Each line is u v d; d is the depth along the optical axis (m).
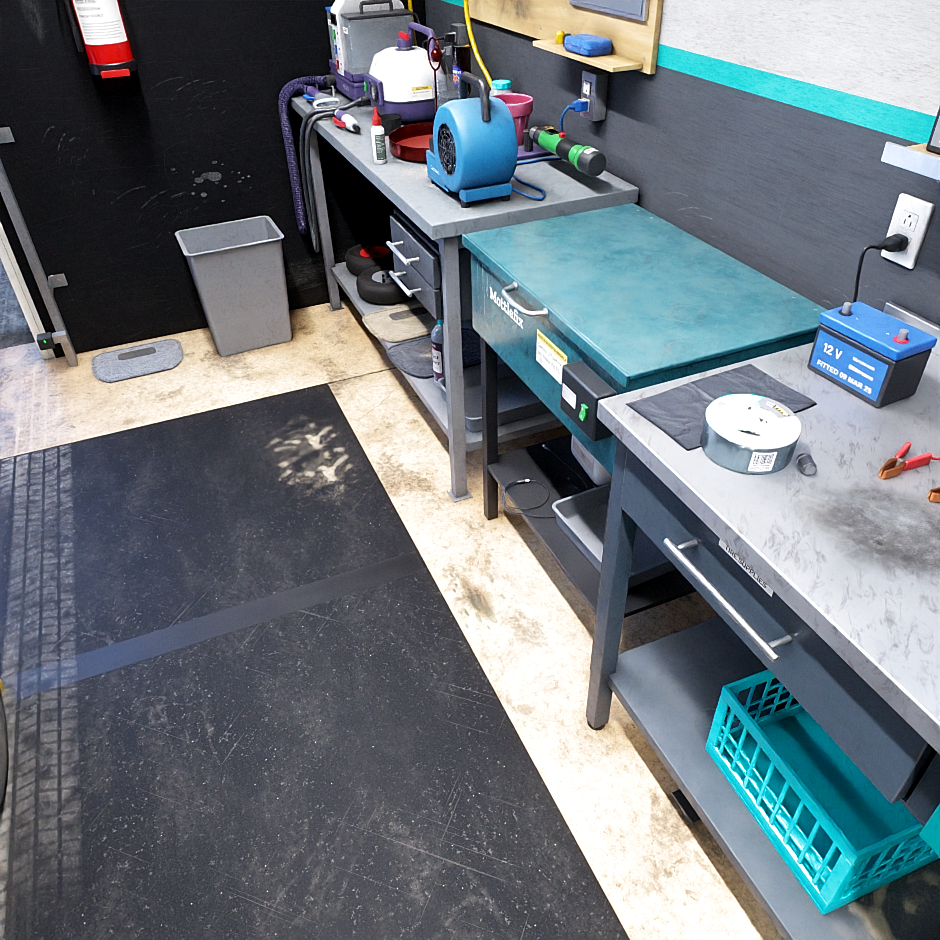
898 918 1.257
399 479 2.528
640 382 1.339
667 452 1.144
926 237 1.321
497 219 1.911
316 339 3.307
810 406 1.227
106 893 1.514
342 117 2.571
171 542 2.312
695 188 1.840
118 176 2.953
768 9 1.503
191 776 1.706
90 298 3.162
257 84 2.964
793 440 1.079
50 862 1.565
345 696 1.861
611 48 1.952
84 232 3.016
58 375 3.126
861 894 1.278
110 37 2.564
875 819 1.380
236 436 2.742
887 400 1.214
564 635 1.995
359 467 2.577
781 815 1.391
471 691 1.862
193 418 2.841
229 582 2.173
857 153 1.403
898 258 1.374
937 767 0.844
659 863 1.533
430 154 2.043
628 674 1.652
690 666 1.664
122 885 1.525
